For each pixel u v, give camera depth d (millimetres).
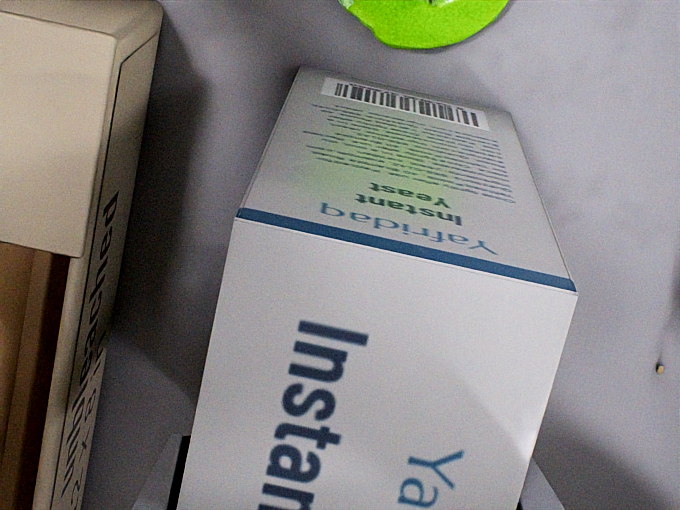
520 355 189
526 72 302
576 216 311
